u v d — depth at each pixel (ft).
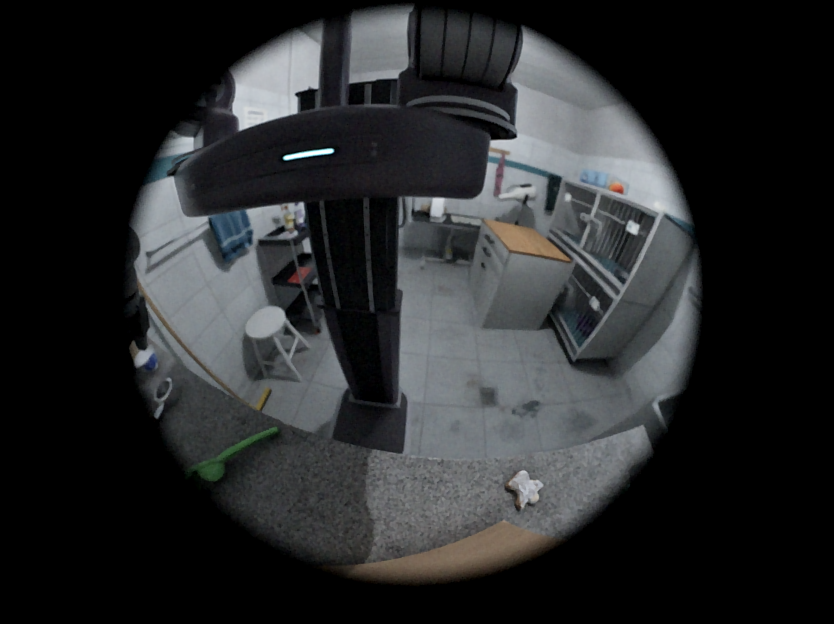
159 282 1.511
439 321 5.947
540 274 4.525
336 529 0.505
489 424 3.485
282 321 3.528
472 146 0.436
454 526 0.553
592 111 4.128
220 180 0.385
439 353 5.009
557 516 0.491
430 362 4.777
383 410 2.991
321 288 1.677
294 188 0.432
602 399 3.544
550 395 3.906
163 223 1.425
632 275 2.627
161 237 1.442
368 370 2.396
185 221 1.810
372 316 1.813
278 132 0.333
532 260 4.315
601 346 3.929
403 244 10.026
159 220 1.346
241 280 3.366
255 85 1.964
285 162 0.381
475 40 0.254
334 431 2.593
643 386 2.864
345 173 0.425
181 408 0.733
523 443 3.058
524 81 4.278
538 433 3.185
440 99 0.378
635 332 3.486
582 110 4.523
